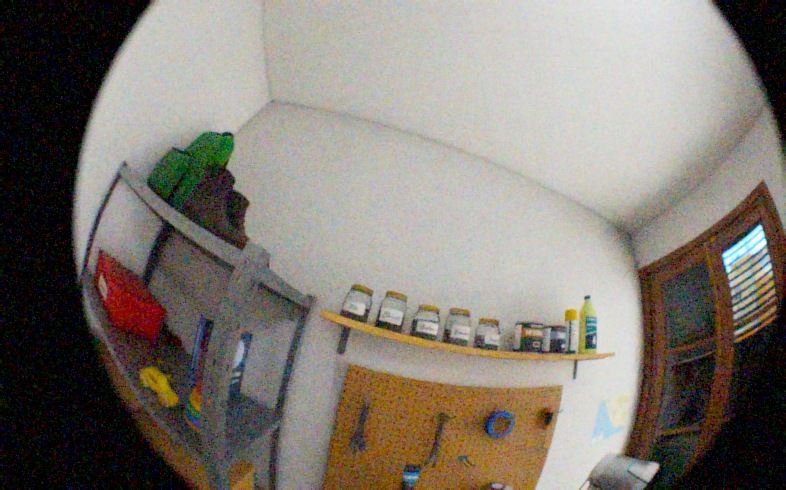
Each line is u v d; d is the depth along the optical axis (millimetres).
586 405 677
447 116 1072
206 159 482
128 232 259
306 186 867
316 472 335
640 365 854
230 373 195
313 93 1033
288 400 468
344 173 952
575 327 743
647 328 979
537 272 979
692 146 630
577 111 846
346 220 848
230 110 759
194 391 162
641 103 650
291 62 848
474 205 1065
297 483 270
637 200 1155
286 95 1044
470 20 630
